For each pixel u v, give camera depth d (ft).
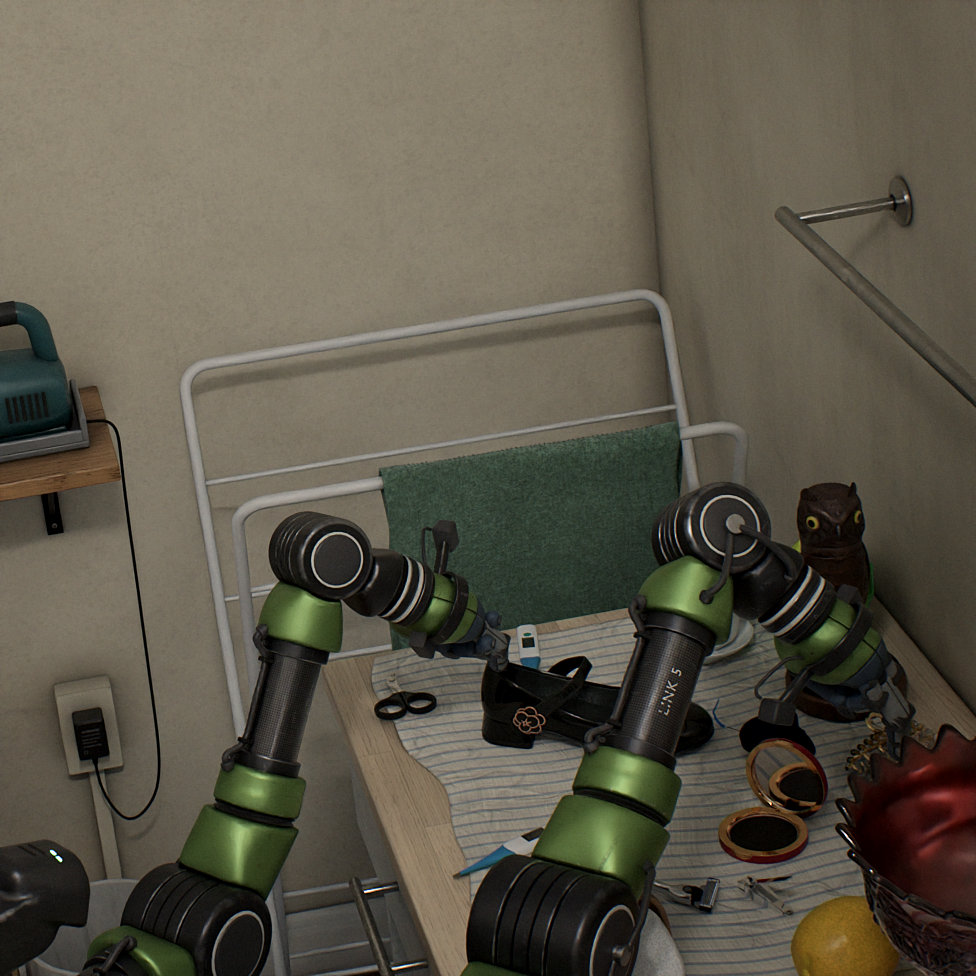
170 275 10.873
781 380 9.689
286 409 11.145
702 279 10.487
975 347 7.749
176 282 10.886
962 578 8.191
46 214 10.718
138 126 10.632
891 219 8.257
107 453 10.359
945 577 8.339
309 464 10.621
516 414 11.278
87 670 11.472
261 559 11.380
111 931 7.542
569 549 9.517
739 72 9.537
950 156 7.682
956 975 6.163
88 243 10.782
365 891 8.468
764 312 9.748
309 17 10.554
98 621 11.395
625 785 6.627
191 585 11.385
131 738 11.615
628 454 9.416
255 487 11.256
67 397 10.424
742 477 9.632
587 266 11.074
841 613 6.912
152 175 10.712
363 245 10.925
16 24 10.426
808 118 8.872
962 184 7.628
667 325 10.652
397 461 11.291
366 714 8.757
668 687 6.750
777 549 6.814
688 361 10.907
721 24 9.650
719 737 8.332
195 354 11.009
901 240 8.202
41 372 10.383
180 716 11.605
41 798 11.670
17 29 10.433
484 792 8.228
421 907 7.730
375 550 7.917
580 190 10.950
